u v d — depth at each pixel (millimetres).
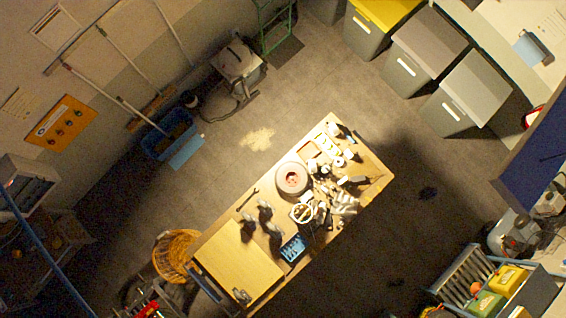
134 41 2572
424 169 3829
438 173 3823
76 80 2385
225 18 3289
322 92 3939
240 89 3709
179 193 3797
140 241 3730
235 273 2841
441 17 3093
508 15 2545
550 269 2787
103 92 2642
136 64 2815
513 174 829
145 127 3768
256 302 2834
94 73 2489
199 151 3855
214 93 3939
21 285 2929
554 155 836
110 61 2532
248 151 3855
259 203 2815
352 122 3895
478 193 3794
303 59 3989
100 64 2467
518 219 3169
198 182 3812
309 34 4030
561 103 855
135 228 3748
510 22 2581
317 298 3656
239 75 3496
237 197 3792
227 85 3862
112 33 2318
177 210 3774
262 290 2823
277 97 3931
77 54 2200
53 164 2901
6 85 1873
